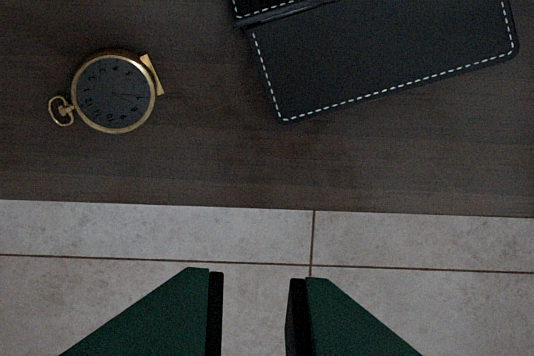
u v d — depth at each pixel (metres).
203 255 1.118
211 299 0.156
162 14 0.474
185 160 0.496
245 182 0.499
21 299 1.134
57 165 0.496
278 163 0.496
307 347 0.147
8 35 0.477
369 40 0.465
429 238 1.113
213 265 1.122
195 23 0.475
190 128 0.491
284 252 1.118
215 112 0.488
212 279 0.161
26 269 1.123
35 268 1.123
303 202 0.503
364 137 0.492
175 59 0.480
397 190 0.501
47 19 0.474
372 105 0.487
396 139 0.493
